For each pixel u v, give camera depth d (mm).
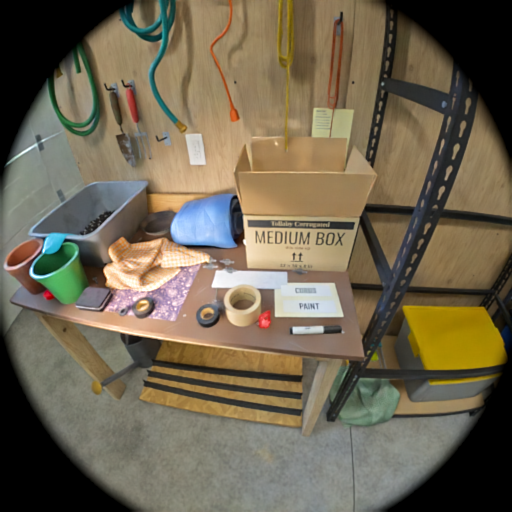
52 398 1232
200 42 703
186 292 717
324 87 740
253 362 1363
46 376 1336
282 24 647
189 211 887
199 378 1299
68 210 912
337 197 597
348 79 723
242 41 690
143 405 1249
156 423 1181
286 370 1321
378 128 753
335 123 800
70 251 711
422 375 814
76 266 663
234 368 1339
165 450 1084
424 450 1009
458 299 1199
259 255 753
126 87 775
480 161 775
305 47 678
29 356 1430
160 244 854
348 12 597
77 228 956
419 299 1239
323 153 793
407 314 1153
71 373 1370
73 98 845
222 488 967
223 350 1425
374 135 768
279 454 1072
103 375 1138
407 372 827
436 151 394
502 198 832
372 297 1279
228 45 701
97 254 769
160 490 946
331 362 652
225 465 1040
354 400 1103
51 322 838
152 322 639
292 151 800
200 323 616
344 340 582
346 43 652
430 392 990
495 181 801
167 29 627
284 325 621
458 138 349
